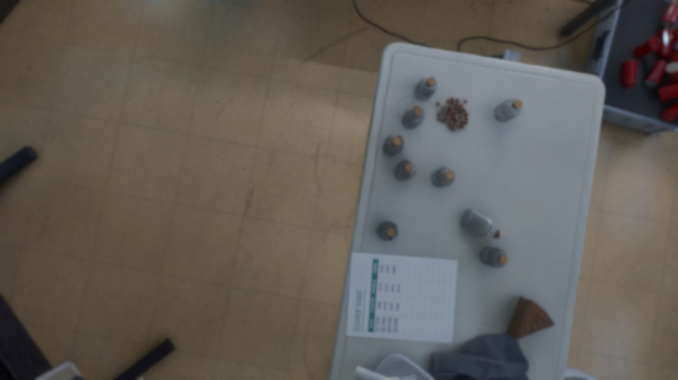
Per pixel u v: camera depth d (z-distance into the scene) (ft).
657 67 5.656
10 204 6.230
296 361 6.154
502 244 3.795
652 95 5.789
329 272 6.199
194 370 6.148
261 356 6.156
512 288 3.781
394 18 6.334
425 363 3.757
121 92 6.290
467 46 6.320
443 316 3.767
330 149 6.263
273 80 6.299
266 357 6.156
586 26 6.332
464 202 3.808
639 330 6.175
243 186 6.243
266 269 6.200
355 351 3.760
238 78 6.299
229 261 6.204
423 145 3.826
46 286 6.189
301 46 6.317
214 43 6.317
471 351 3.702
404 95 3.841
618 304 6.187
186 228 6.220
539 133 3.830
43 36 6.319
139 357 6.154
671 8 5.680
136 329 6.168
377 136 3.828
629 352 6.163
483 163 3.820
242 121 6.276
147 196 6.236
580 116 3.836
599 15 6.339
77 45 6.315
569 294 3.780
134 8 6.335
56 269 6.198
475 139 3.828
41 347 6.158
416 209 3.805
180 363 6.152
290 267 6.201
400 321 3.765
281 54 6.313
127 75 6.299
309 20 6.331
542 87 3.845
